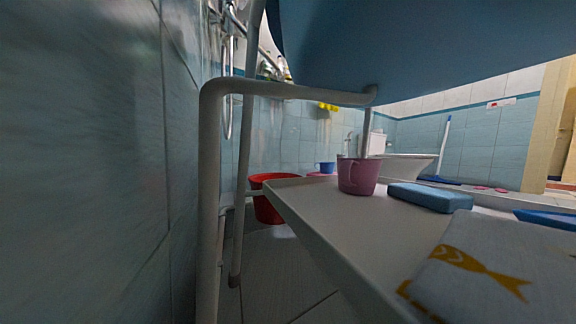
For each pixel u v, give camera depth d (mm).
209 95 144
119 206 76
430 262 65
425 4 103
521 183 1170
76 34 55
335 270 80
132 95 86
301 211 184
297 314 242
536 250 70
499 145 1268
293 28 164
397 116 2017
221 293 275
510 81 1219
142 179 96
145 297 100
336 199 236
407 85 221
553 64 1055
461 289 52
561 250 70
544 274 56
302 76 212
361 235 132
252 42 233
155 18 112
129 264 84
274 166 1122
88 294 60
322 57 165
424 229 146
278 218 533
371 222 159
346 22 120
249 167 1022
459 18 112
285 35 196
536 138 1112
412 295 54
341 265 76
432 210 199
